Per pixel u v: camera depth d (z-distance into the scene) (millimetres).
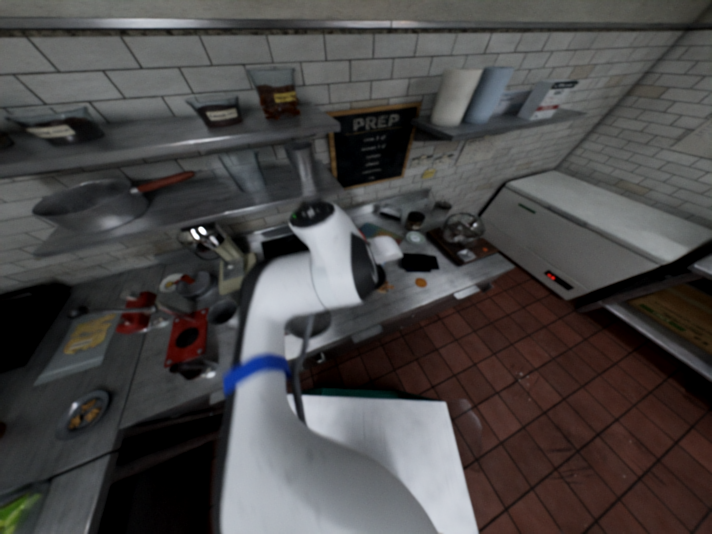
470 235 1114
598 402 1159
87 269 925
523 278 1770
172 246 998
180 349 741
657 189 1404
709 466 980
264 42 574
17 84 479
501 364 1303
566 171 1811
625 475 964
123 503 860
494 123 839
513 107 930
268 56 599
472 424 1101
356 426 579
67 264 872
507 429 1084
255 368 200
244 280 277
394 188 1270
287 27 567
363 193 1202
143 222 612
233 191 734
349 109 800
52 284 919
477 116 818
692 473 965
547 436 1063
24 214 680
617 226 1251
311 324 295
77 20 444
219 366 707
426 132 925
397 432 569
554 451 1024
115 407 631
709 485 938
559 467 985
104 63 502
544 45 893
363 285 257
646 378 1237
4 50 440
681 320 1196
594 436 1060
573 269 1455
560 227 1440
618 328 1452
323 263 266
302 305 258
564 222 1408
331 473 135
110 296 915
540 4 759
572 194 1517
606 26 930
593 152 1621
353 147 918
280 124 548
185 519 827
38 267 836
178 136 488
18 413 624
